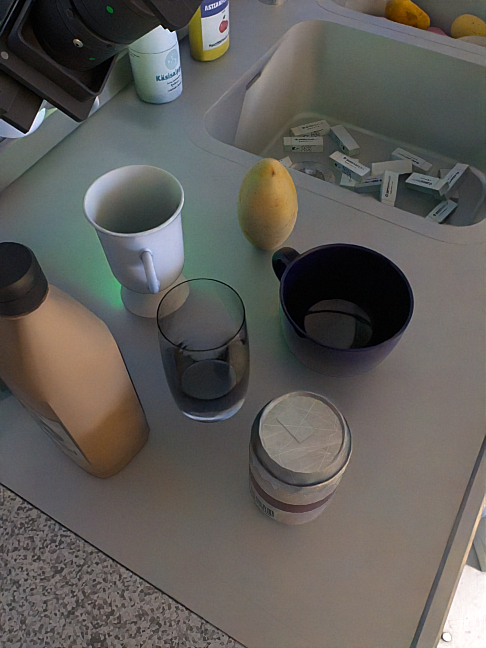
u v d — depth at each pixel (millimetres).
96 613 379
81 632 373
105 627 374
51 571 394
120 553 401
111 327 513
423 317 518
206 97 713
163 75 672
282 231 518
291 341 445
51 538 407
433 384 479
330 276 495
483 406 467
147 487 429
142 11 295
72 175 630
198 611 380
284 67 841
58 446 429
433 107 834
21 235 578
